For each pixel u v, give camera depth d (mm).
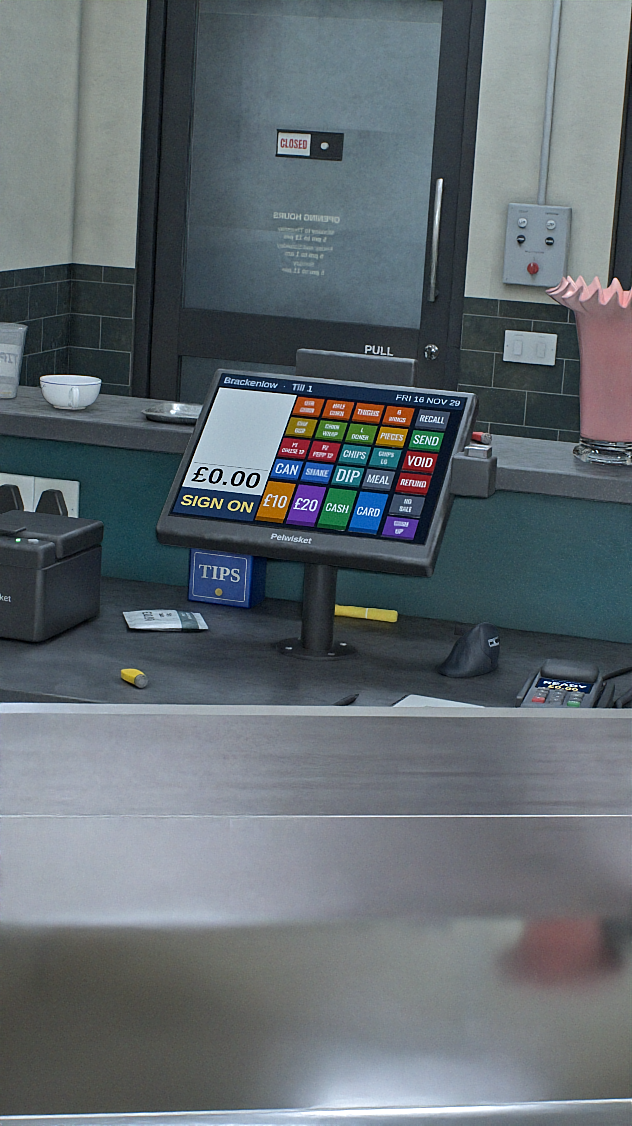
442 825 2152
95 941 1793
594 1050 1640
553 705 2431
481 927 1881
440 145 5782
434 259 5786
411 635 2915
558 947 1845
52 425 3020
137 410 3140
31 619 2721
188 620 2865
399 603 3034
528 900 1955
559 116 5633
